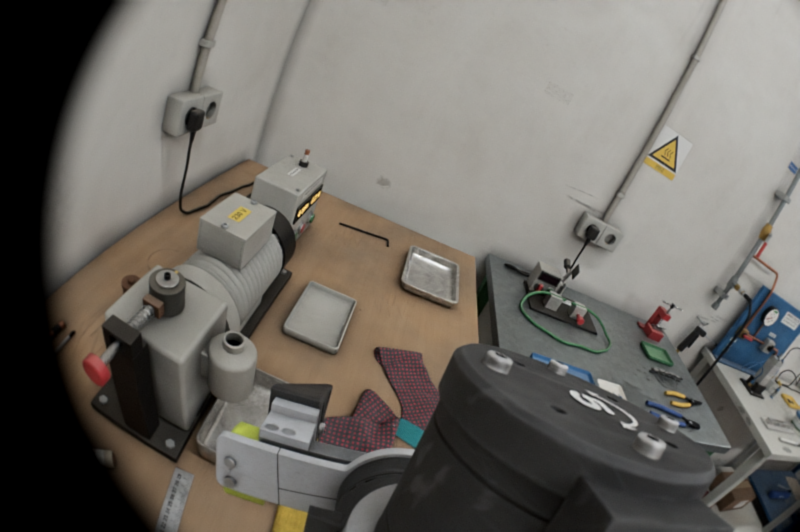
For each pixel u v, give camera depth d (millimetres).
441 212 1230
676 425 72
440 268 1042
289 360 569
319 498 139
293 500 136
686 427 889
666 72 1039
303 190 735
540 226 1252
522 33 1005
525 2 966
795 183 1121
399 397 613
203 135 758
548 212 1232
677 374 1136
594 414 64
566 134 1128
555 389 72
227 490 135
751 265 1324
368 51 1021
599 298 1370
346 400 560
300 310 671
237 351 365
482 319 1401
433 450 61
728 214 1234
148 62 456
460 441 57
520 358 90
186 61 563
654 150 1143
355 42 1008
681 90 1038
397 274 929
